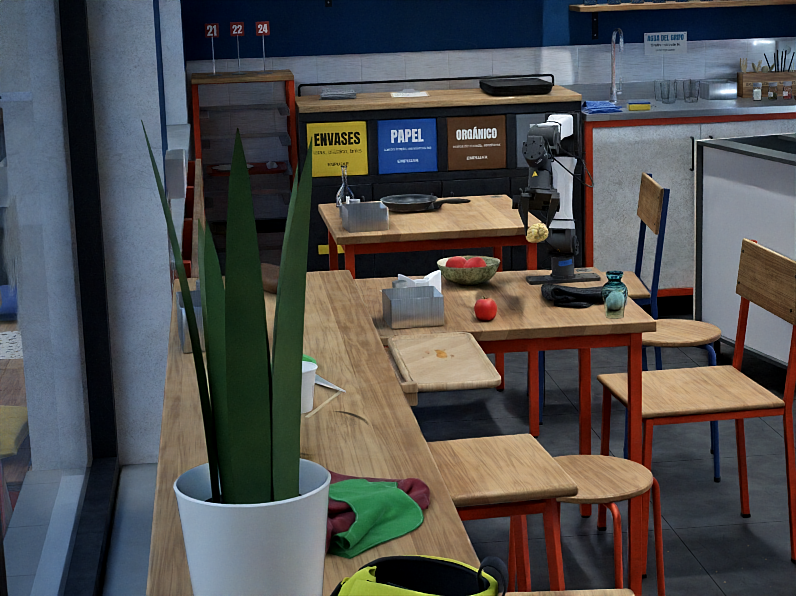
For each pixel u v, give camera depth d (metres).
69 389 3.410
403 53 7.432
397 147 7.034
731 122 7.129
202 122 7.396
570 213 4.490
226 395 1.533
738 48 7.611
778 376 6.280
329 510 1.826
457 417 5.878
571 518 4.828
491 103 7.025
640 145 7.104
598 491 3.700
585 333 4.036
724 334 6.441
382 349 2.624
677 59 7.588
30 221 7.561
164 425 2.246
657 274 5.644
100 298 3.327
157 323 3.402
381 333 4.009
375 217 5.403
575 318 4.101
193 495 1.586
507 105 7.047
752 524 4.733
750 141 6.518
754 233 6.151
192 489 1.591
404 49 7.433
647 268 7.224
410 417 2.247
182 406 2.336
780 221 5.970
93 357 3.351
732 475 5.162
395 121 7.010
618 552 3.665
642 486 3.725
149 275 3.379
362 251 5.389
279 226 7.355
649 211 5.742
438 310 4.055
